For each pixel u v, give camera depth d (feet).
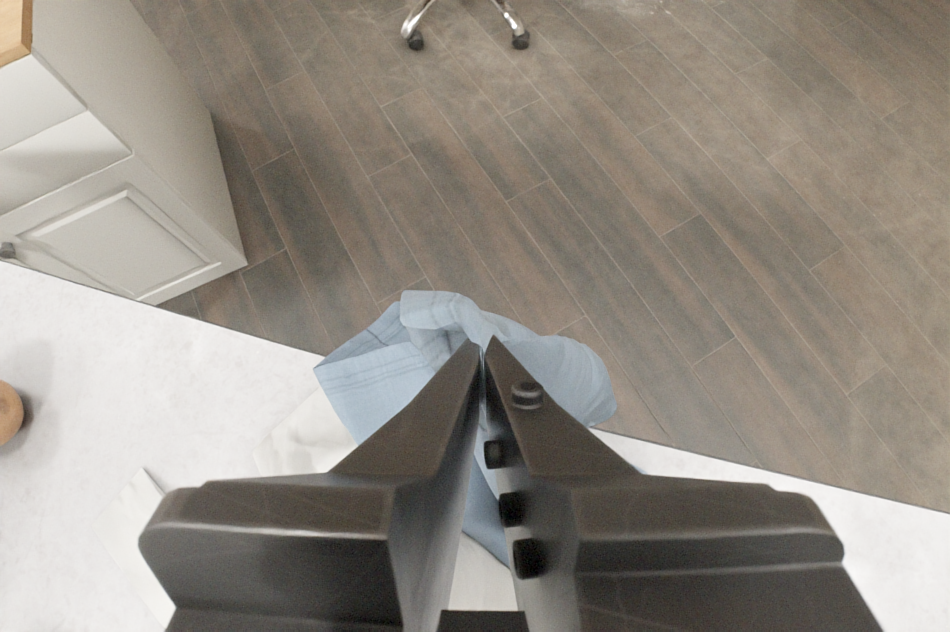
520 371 0.337
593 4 5.395
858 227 4.203
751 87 4.835
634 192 4.485
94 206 3.171
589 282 4.209
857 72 4.830
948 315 3.853
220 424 1.180
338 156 4.870
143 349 1.266
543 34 5.269
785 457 3.585
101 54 2.971
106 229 3.381
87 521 1.116
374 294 4.316
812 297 4.010
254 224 4.667
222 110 5.233
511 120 4.869
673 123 4.731
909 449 3.514
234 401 1.198
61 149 2.692
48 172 2.780
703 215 4.354
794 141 4.570
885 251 4.102
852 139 4.537
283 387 1.202
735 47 5.042
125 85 3.190
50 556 1.091
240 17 5.776
